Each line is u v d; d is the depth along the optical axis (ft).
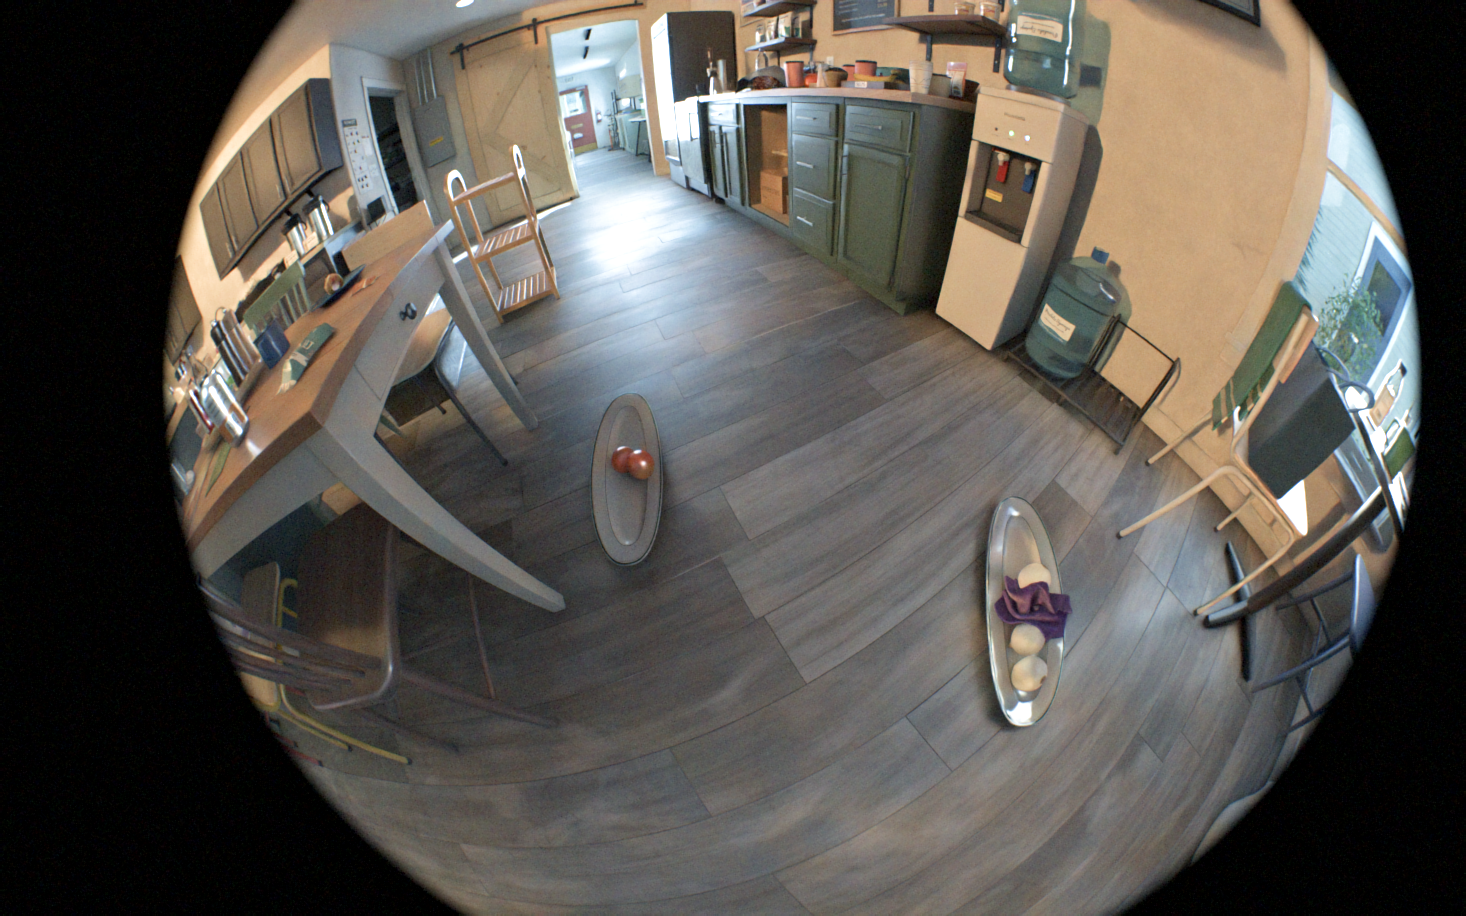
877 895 0.642
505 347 4.695
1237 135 1.155
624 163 16.917
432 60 4.963
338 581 0.765
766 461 3.308
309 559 0.738
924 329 4.784
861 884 0.741
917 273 4.581
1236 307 1.940
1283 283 0.982
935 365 4.248
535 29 6.534
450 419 3.597
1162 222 2.476
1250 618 1.142
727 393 3.942
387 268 1.410
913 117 3.110
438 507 1.265
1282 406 1.046
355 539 0.988
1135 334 3.293
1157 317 2.947
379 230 2.015
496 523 2.671
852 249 4.956
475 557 1.413
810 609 2.344
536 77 7.841
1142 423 3.428
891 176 3.751
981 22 2.548
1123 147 2.485
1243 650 1.026
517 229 5.103
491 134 8.161
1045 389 3.921
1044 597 2.018
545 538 2.635
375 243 2.050
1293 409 0.879
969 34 3.241
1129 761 0.923
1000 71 3.257
